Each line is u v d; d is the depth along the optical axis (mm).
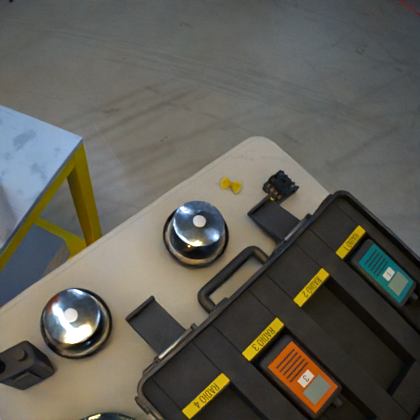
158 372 463
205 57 1937
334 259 540
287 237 598
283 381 457
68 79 1830
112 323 573
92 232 1041
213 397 451
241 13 2152
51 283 597
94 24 2045
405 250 543
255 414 469
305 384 454
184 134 1691
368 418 457
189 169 1607
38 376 484
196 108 1765
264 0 2243
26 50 1932
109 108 1746
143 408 436
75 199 917
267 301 509
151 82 1834
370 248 544
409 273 534
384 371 495
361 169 1653
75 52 1926
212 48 1975
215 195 680
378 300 513
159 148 1651
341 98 1856
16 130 760
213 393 453
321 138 1721
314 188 696
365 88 1909
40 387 524
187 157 1635
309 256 542
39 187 700
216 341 483
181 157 1633
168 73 1868
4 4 2151
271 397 452
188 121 1726
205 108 1768
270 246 640
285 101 1817
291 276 526
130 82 1829
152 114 1738
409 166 1680
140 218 654
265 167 712
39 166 721
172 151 1646
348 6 2305
